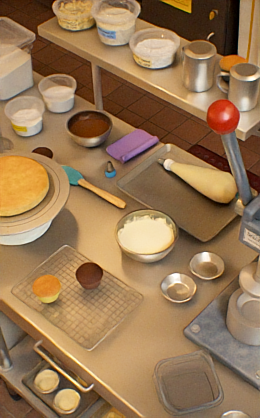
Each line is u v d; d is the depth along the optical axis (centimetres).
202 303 155.1
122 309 154.5
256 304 145.5
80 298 157.1
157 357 145.4
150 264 163.7
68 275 162.0
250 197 121.1
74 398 210.2
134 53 153.1
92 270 154.5
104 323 152.0
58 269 163.4
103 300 156.5
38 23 416.9
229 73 146.4
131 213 167.0
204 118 143.3
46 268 161.1
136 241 164.7
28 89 216.1
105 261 164.8
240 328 141.0
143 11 335.6
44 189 162.7
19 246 169.0
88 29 166.3
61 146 195.8
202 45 142.3
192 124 342.8
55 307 155.5
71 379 151.4
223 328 147.1
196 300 155.7
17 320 167.6
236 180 114.8
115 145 194.5
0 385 241.7
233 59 147.4
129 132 199.4
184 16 317.5
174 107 353.2
